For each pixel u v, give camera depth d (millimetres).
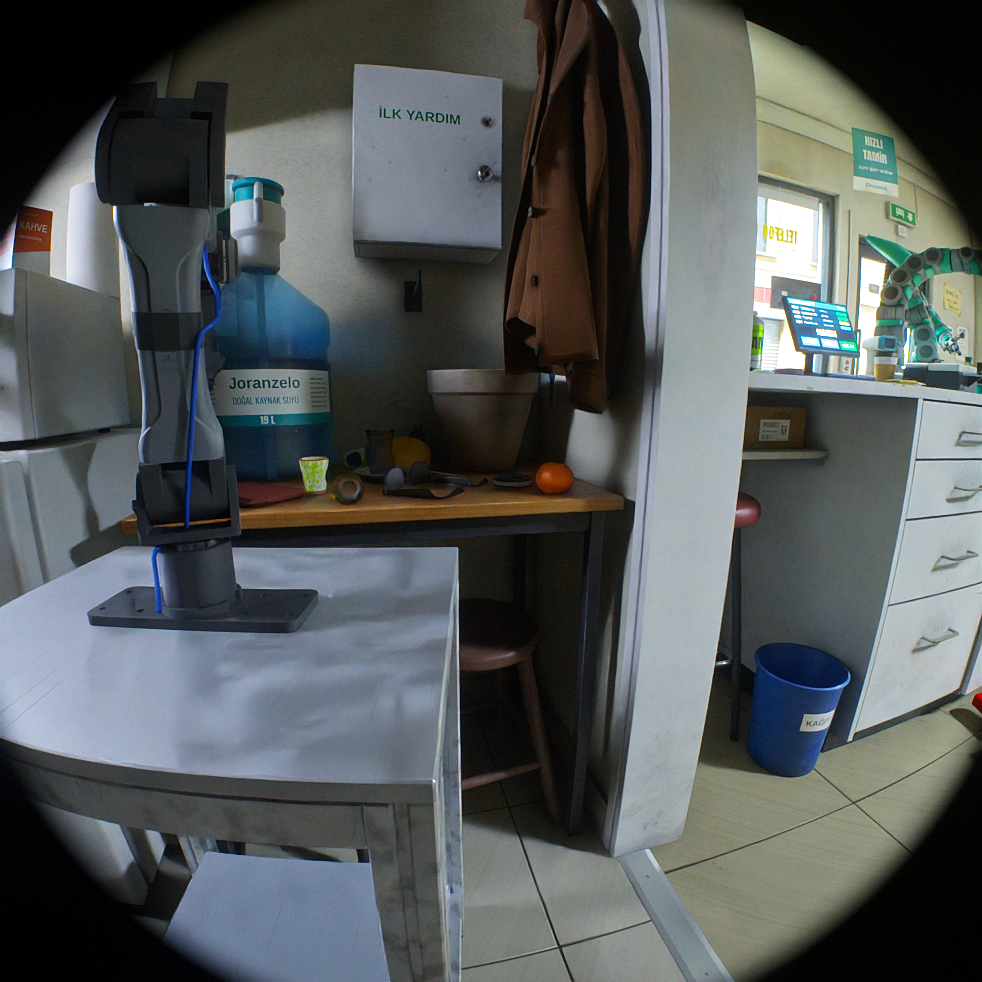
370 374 1141
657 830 911
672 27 590
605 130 674
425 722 285
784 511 1291
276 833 247
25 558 551
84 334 759
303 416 884
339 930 536
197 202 306
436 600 458
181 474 387
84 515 702
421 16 981
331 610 434
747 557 1441
